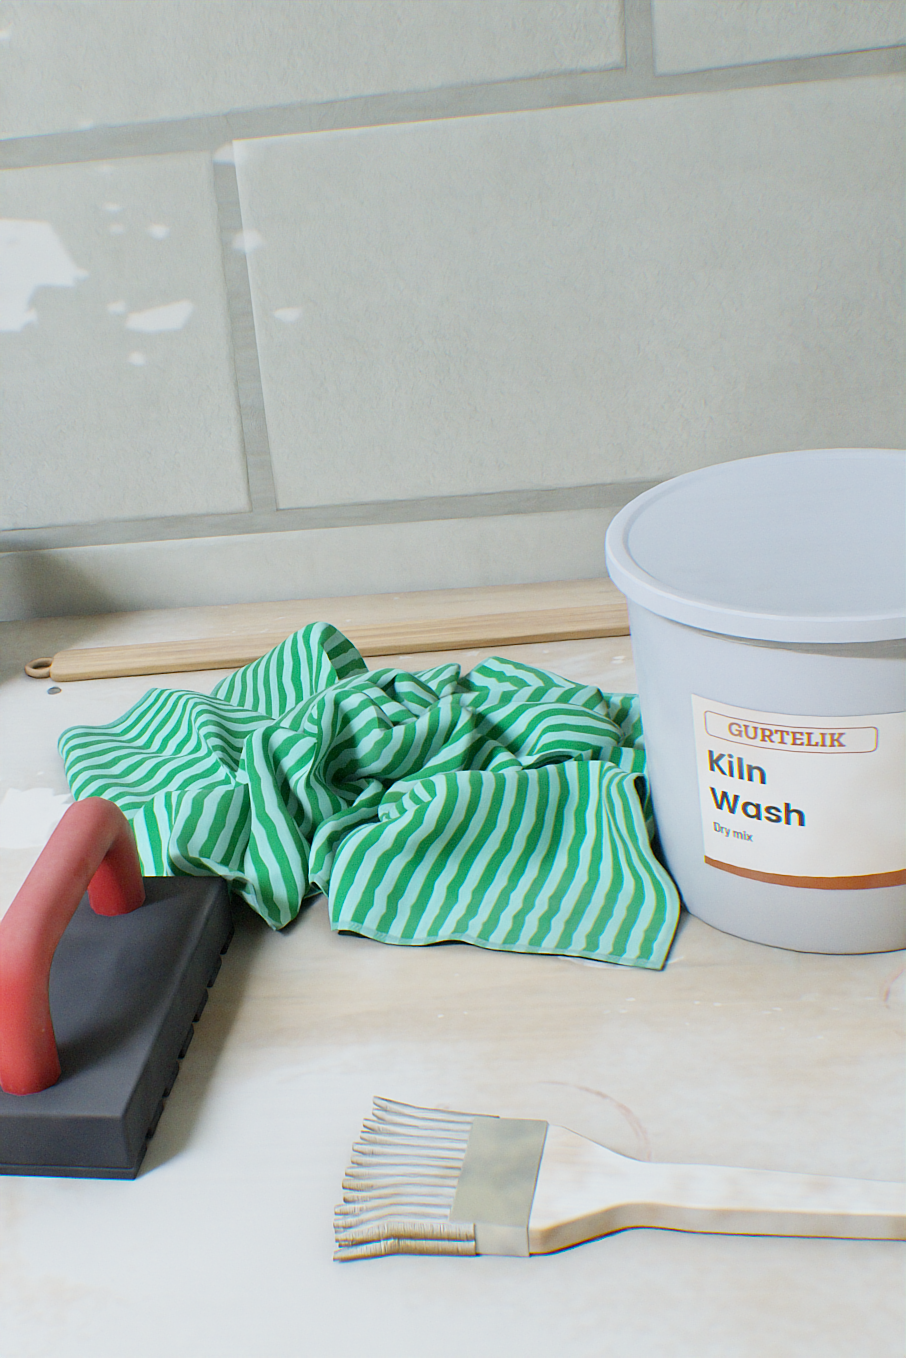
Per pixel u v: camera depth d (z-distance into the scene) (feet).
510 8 3.145
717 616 2.267
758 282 3.290
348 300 3.371
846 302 3.291
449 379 3.413
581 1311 1.978
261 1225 2.145
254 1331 2.008
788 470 2.619
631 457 3.443
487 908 2.622
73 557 3.630
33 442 3.542
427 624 3.387
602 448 3.441
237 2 3.182
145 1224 2.169
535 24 3.152
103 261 3.386
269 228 3.332
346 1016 2.461
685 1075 2.281
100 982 2.433
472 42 3.173
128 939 2.510
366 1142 2.227
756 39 3.124
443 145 3.245
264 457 3.515
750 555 2.396
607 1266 2.029
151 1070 2.296
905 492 2.507
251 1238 2.129
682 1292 1.984
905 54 3.119
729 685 2.325
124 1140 2.212
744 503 2.539
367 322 3.384
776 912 2.446
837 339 3.319
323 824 2.733
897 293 3.276
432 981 2.504
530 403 3.418
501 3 3.143
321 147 3.265
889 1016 2.331
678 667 2.377
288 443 3.492
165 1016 2.357
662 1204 2.048
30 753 3.189
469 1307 2.001
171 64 3.234
